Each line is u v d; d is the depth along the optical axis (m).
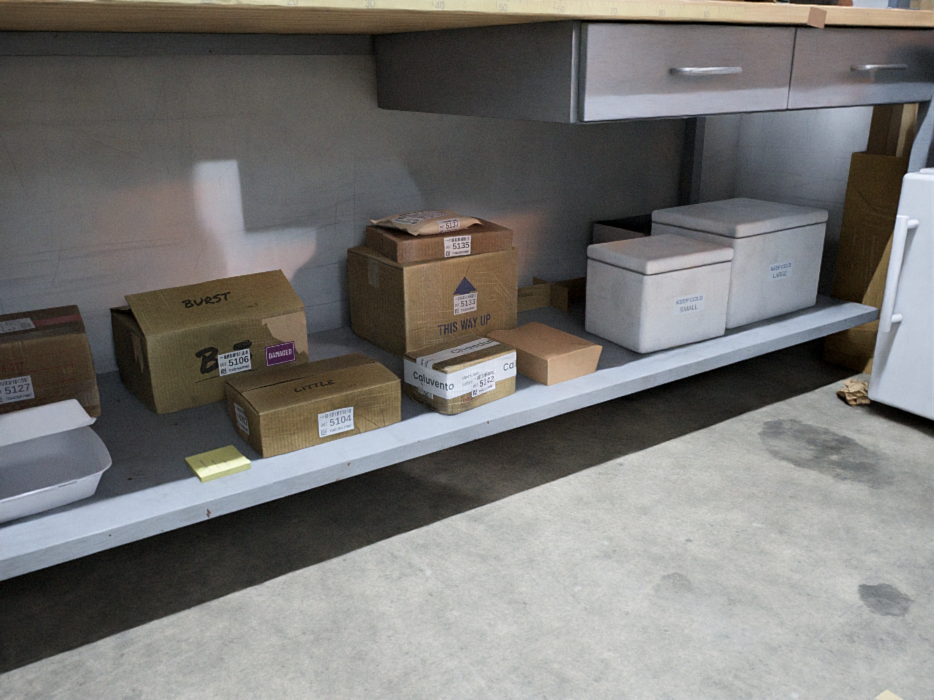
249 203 1.740
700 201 2.514
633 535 1.403
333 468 1.254
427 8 1.036
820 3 1.531
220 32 1.544
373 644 1.146
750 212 1.929
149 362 1.395
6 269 1.521
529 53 1.324
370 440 1.332
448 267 1.680
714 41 1.370
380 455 1.297
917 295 1.711
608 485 1.570
